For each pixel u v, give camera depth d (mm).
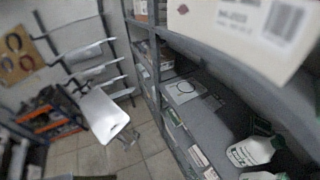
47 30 687
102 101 981
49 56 869
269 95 96
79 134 1495
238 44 138
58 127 1240
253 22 100
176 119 750
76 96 1463
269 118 383
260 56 112
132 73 1780
